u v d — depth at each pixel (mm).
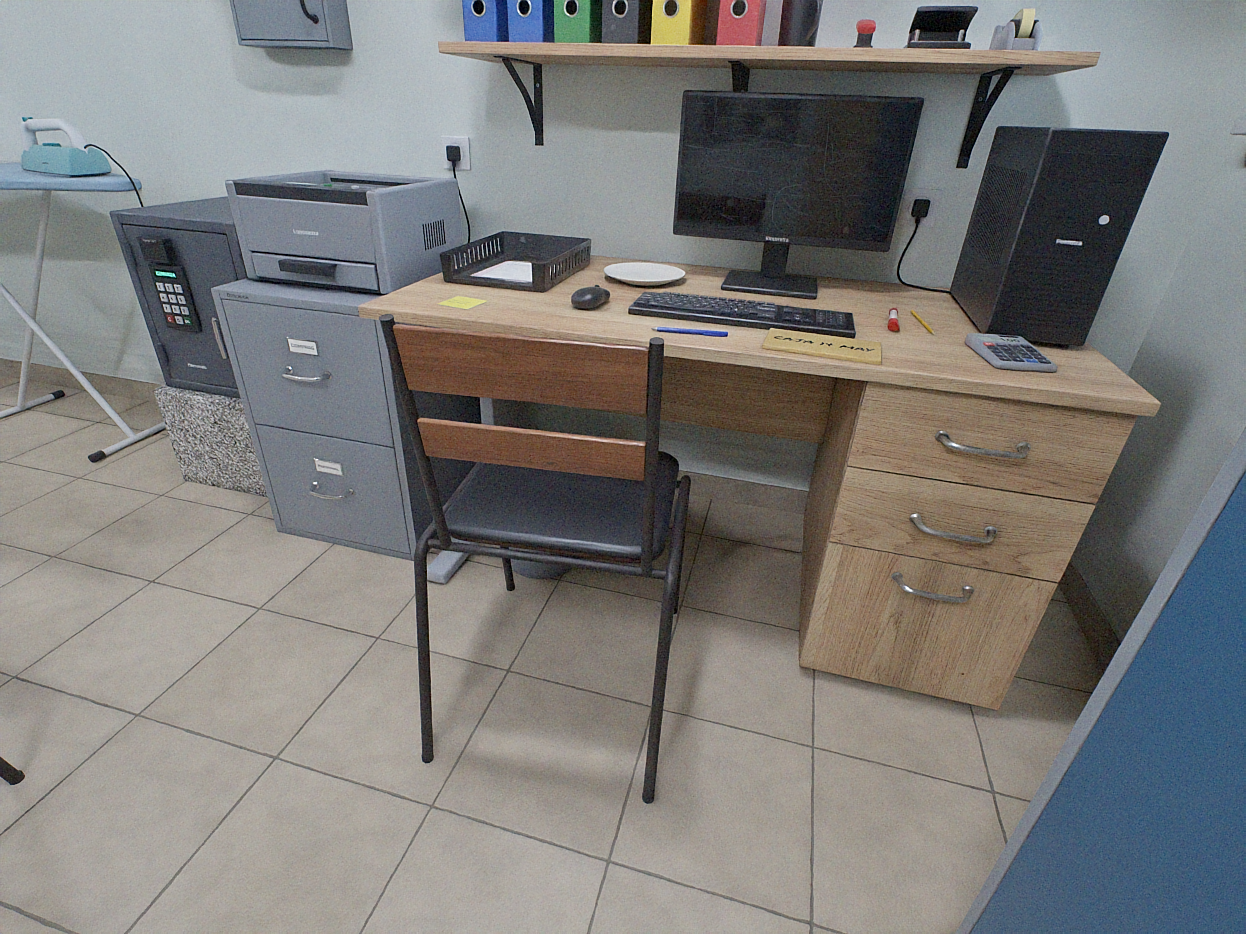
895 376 1049
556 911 992
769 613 1607
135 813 1103
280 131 1903
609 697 1358
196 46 1852
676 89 1573
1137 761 480
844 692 1393
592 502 1153
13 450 2195
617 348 765
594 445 871
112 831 1075
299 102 1846
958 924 996
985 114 1367
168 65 1903
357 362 1480
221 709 1297
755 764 1230
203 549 1753
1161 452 1407
